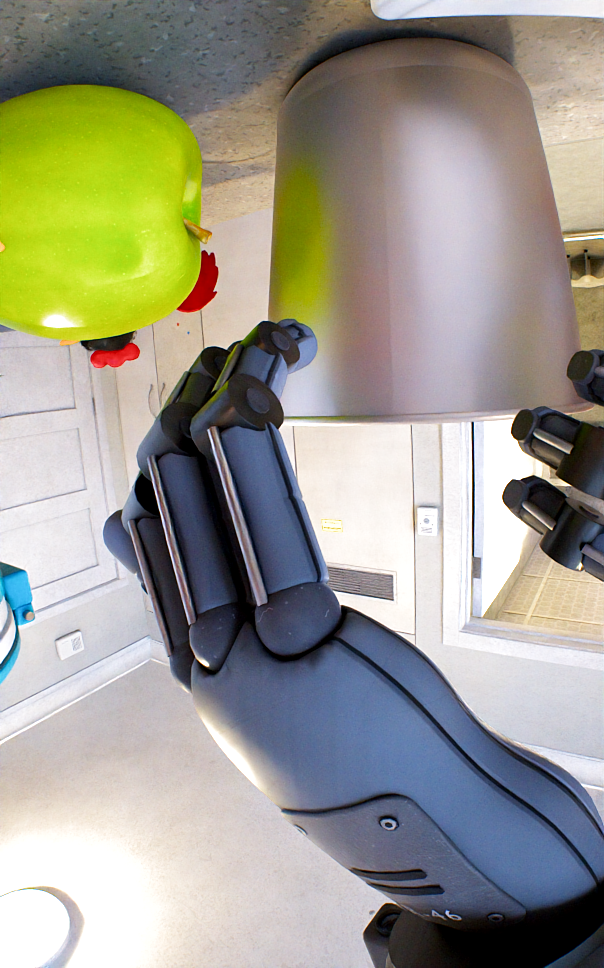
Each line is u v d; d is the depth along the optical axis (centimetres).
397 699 7.7
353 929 133.0
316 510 230.5
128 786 200.3
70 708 257.5
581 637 183.9
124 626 301.7
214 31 13.7
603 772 178.9
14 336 235.2
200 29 13.5
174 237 15.9
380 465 209.4
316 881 151.9
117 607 297.1
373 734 7.6
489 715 204.5
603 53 14.5
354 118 14.5
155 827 177.9
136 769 211.0
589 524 10.2
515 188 14.5
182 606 10.8
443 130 13.9
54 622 262.1
